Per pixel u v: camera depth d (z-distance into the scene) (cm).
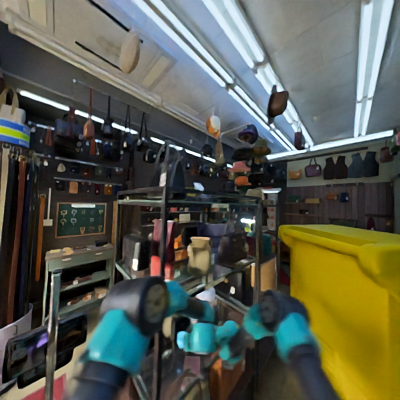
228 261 96.2
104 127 165.1
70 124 155.6
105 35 122.0
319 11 105.3
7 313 114.7
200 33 121.3
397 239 93.3
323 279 117.7
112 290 32.2
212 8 99.3
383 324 80.0
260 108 206.1
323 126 254.2
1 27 118.5
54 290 50.8
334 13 106.1
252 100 190.9
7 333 113.6
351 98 187.6
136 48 97.9
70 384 20.5
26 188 127.3
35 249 185.4
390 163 291.5
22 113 127.6
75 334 71.8
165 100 201.5
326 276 115.2
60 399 108.7
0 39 121.5
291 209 409.9
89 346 24.0
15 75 135.8
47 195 192.9
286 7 103.8
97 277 212.3
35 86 146.0
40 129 189.3
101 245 221.8
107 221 240.7
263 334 47.7
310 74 155.5
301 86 171.4
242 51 126.6
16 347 59.7
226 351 58.2
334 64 143.8
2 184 113.3
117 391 22.1
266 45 128.8
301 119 235.6
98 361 22.5
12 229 117.6
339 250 94.0
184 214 304.2
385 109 206.1
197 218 350.2
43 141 190.5
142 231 257.0
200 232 124.7
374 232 116.7
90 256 199.6
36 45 131.7
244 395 114.8
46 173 190.1
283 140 303.9
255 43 123.7
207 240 83.9
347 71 150.8
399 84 164.4
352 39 122.1
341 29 115.5
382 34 110.8
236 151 193.2
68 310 185.3
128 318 27.2
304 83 167.1
